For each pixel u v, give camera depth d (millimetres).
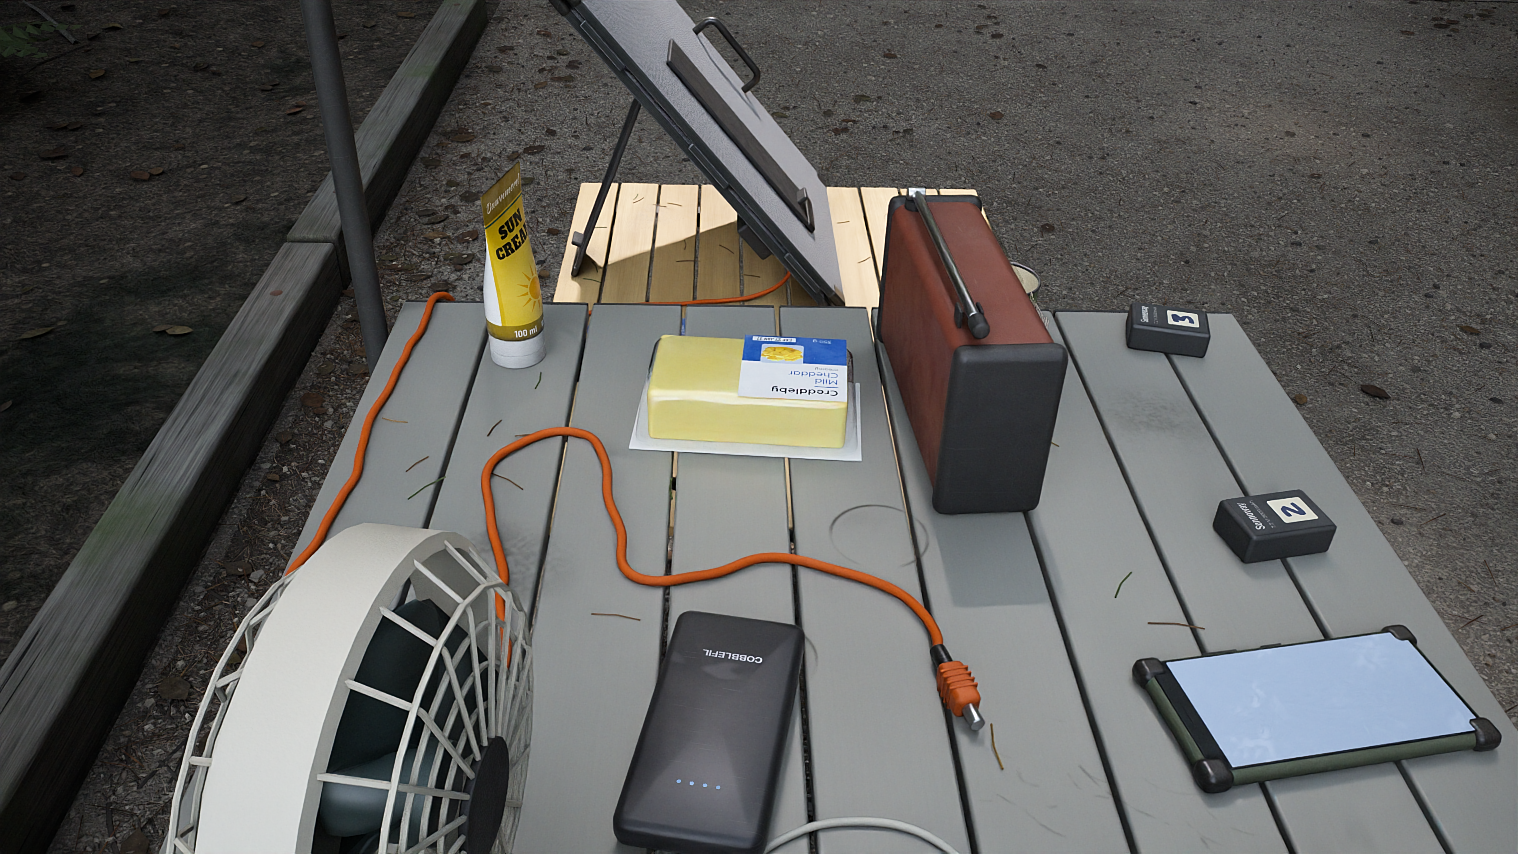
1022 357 667
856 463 774
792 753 581
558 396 827
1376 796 571
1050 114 3330
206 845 305
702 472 762
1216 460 789
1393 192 2960
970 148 3111
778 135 1640
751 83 1603
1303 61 3777
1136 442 803
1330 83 3613
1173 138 3210
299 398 2090
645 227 1634
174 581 1670
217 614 1651
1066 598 676
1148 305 912
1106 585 686
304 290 2193
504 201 800
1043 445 703
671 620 653
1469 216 2851
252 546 1768
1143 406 838
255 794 306
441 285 2427
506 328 833
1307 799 568
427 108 3076
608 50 1248
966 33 3910
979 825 551
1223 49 3853
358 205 833
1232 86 3565
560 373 851
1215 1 4293
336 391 2111
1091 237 2703
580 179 2879
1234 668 619
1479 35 4061
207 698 331
